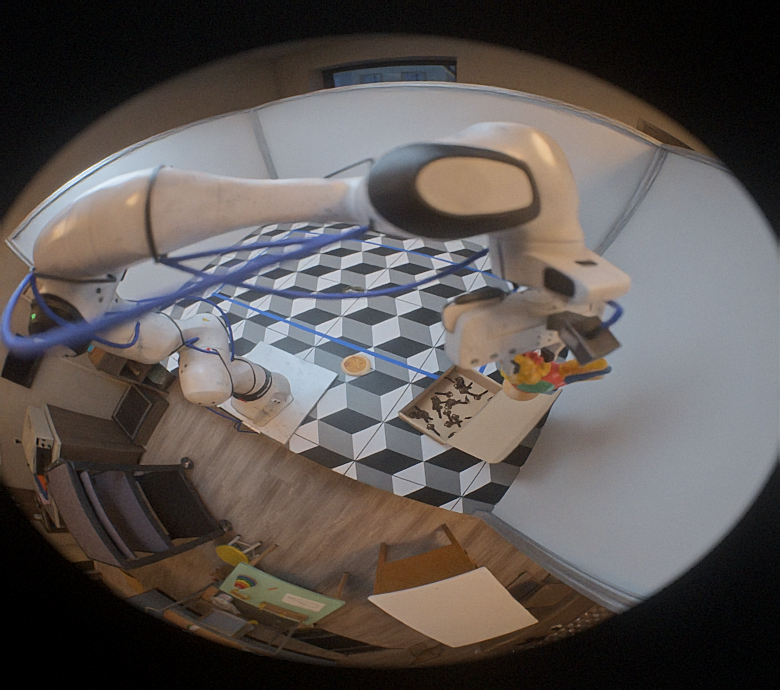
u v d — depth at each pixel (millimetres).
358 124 572
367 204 135
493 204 114
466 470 640
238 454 1390
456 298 207
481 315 206
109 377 1254
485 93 260
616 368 470
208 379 396
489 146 96
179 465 1165
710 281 181
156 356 318
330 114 519
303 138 698
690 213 184
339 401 758
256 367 601
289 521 1161
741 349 107
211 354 424
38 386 585
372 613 659
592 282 127
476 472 635
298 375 786
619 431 345
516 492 542
